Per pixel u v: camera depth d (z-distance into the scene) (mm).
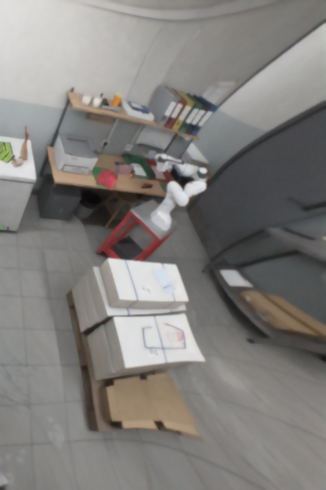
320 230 2677
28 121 2692
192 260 3239
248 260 2942
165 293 1907
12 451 1689
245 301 2687
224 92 2424
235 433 2083
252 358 2500
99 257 2996
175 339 1830
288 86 3427
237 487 1920
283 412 2282
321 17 2203
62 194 2953
